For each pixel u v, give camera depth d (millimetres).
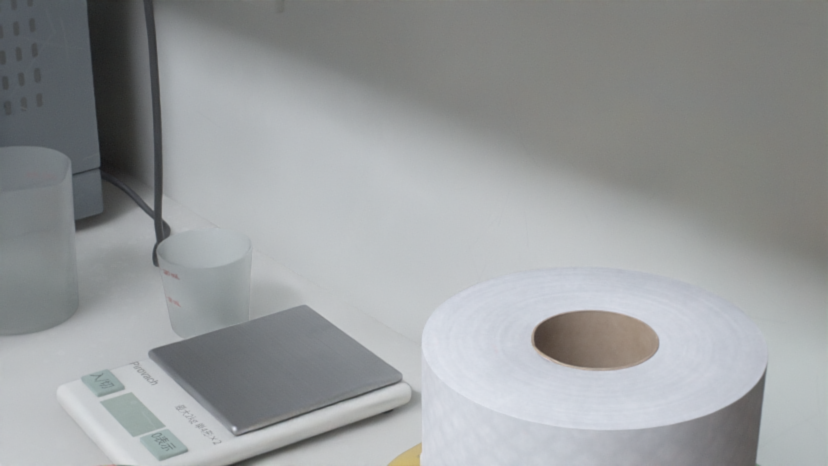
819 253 722
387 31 960
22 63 1120
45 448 904
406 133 972
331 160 1052
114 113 1315
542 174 875
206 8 1137
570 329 560
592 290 574
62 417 939
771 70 717
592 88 822
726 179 760
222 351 961
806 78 701
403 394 934
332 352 959
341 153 1039
